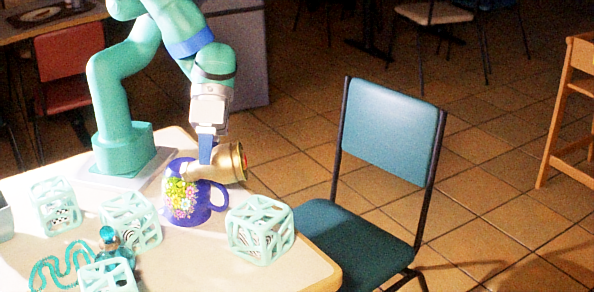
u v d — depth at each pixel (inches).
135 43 50.23
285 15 204.92
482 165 109.34
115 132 50.29
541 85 143.76
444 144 117.22
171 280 39.76
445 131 122.26
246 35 125.83
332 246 61.75
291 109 134.24
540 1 222.96
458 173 107.25
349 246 61.62
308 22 196.09
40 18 104.70
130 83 152.94
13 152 110.77
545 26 191.02
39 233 44.66
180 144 57.77
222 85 40.44
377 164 64.22
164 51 175.26
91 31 91.91
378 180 106.04
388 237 62.69
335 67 157.25
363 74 152.20
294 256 41.92
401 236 91.06
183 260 41.74
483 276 81.47
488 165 109.25
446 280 81.28
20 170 112.92
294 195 102.61
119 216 43.08
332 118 129.37
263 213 40.76
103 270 35.37
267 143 119.99
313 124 127.07
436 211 96.66
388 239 62.34
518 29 187.12
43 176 52.86
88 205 48.34
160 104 139.60
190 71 43.32
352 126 65.96
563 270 81.01
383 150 63.17
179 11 40.12
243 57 127.89
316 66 158.30
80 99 99.95
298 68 157.38
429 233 91.41
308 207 68.28
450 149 115.33
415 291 79.64
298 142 119.98
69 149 120.52
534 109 130.94
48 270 40.49
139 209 41.48
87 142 120.84
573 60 90.14
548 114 128.42
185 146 57.36
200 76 40.43
